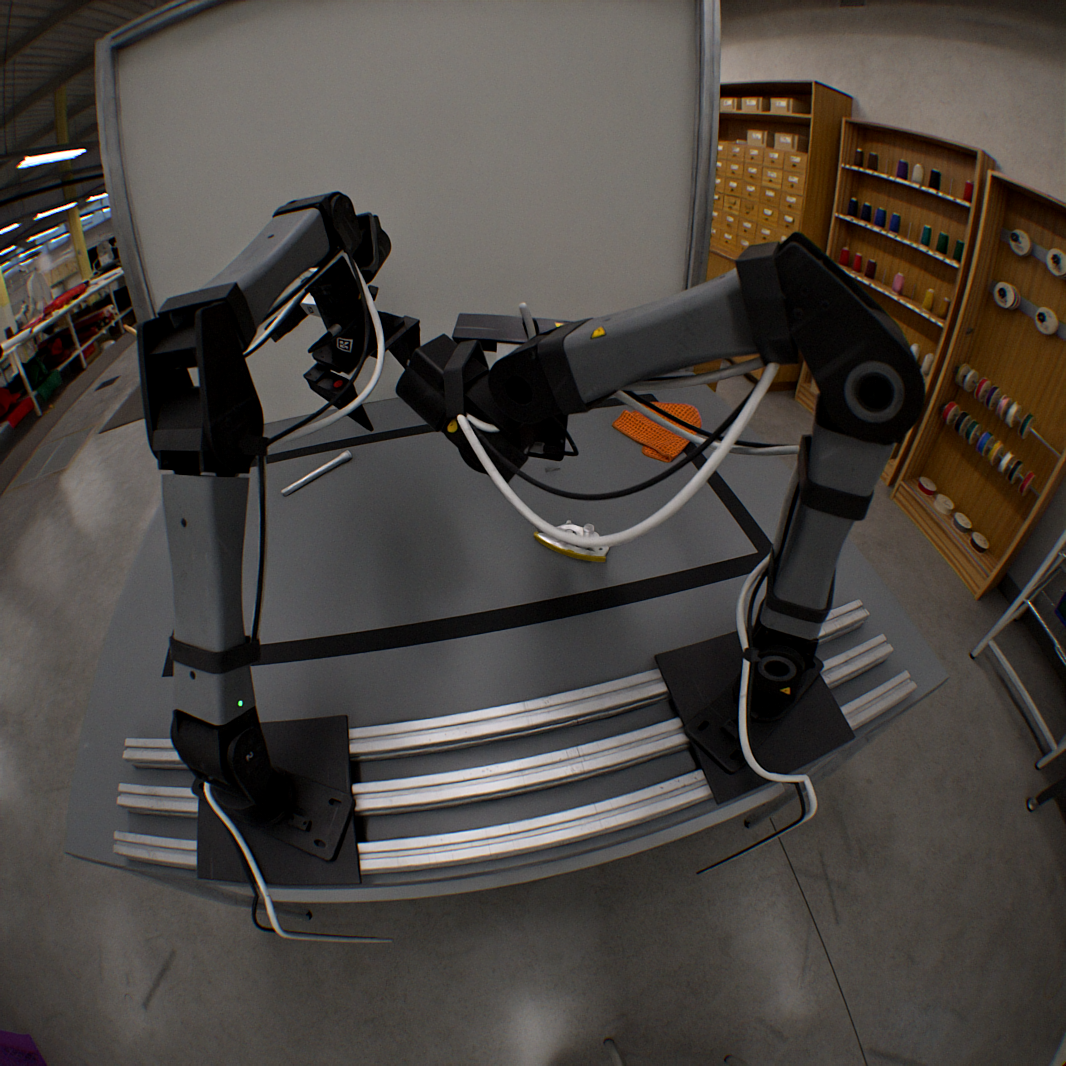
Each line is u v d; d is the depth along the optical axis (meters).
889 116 1.387
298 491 0.827
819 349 0.227
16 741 1.000
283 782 0.391
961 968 0.490
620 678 0.555
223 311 0.273
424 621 0.621
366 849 0.375
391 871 0.377
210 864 0.329
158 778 0.418
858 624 0.571
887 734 1.175
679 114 0.753
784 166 2.002
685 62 0.668
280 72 0.541
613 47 0.638
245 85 0.534
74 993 0.373
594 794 0.450
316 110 0.619
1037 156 0.714
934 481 1.898
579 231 0.908
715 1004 0.675
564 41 0.620
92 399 3.372
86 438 2.785
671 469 0.306
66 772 0.992
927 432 1.766
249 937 0.776
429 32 0.564
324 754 0.443
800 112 1.796
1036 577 1.005
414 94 0.649
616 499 0.794
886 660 0.533
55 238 9.579
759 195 2.302
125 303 5.095
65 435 2.874
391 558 0.705
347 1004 0.684
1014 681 1.080
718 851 1.007
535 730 0.497
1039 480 1.243
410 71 0.614
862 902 0.796
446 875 0.384
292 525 0.760
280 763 0.429
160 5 3.240
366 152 0.706
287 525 0.760
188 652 0.305
